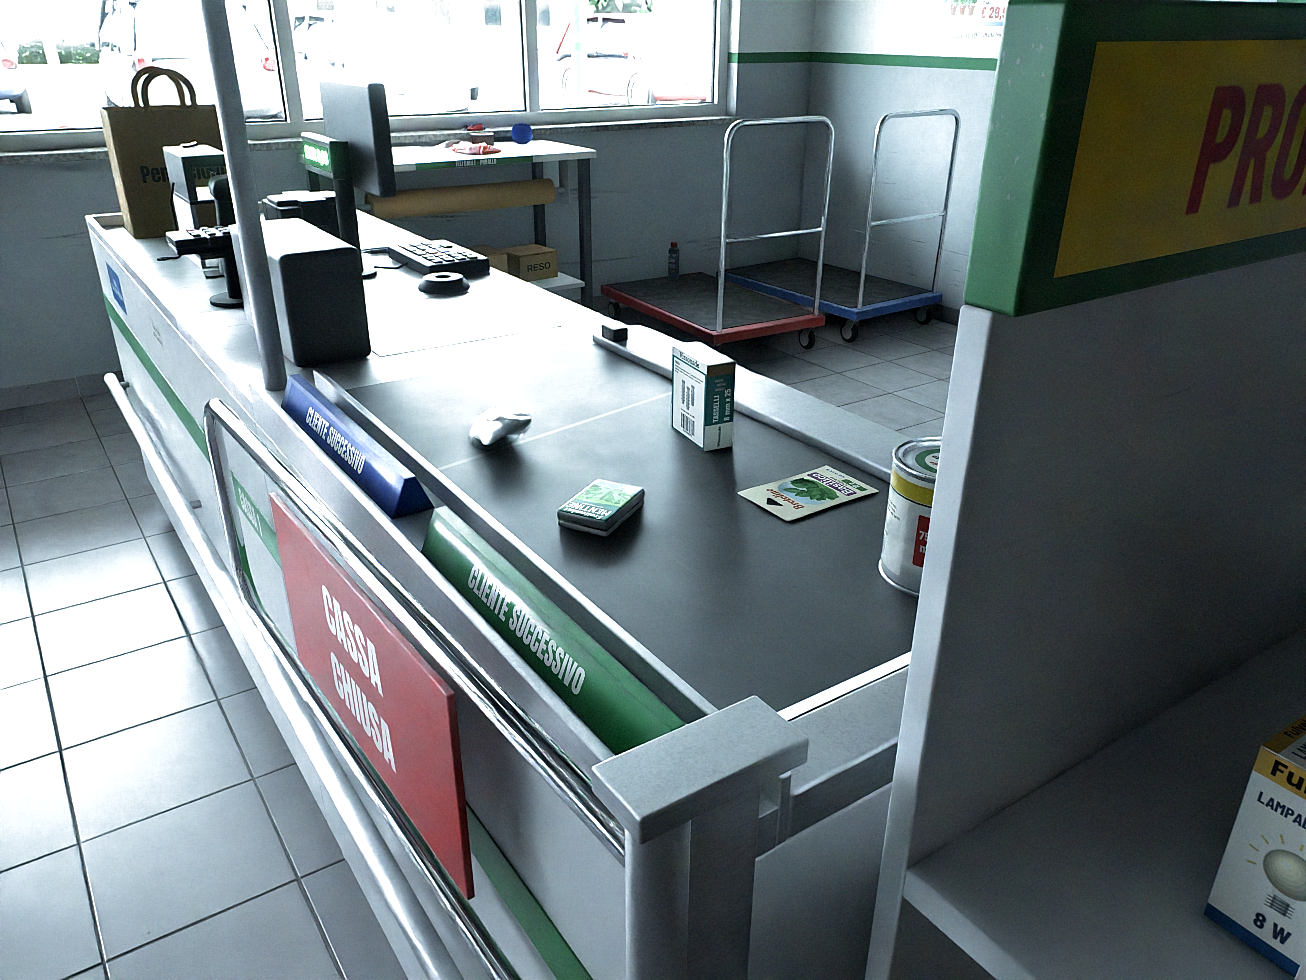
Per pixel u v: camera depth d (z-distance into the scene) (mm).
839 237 5368
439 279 1907
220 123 1242
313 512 942
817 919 732
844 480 1124
